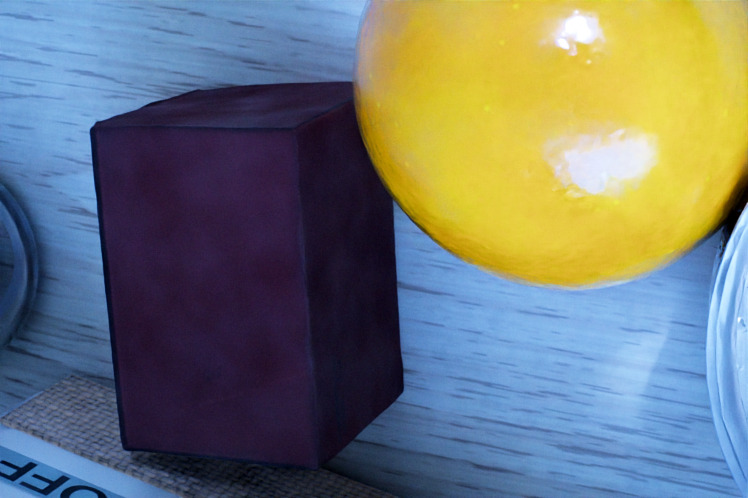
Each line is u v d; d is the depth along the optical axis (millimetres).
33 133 393
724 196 274
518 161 261
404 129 272
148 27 372
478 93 260
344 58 355
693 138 261
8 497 338
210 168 316
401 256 363
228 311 324
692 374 343
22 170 398
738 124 267
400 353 367
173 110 338
